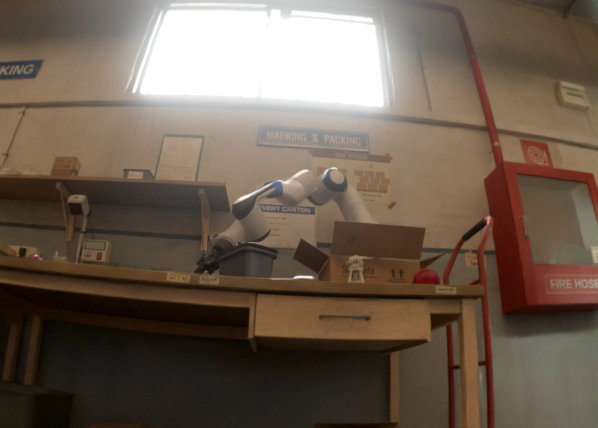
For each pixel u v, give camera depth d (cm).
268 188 158.7
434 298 107.8
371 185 208.9
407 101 233.7
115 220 190.8
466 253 198.2
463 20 255.8
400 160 216.7
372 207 204.3
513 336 183.1
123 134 210.2
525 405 169.8
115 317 165.7
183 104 219.6
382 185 209.4
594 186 196.9
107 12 249.3
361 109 223.1
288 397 166.2
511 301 180.0
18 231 183.7
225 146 211.6
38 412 96.9
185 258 186.6
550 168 198.1
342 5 268.0
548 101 248.1
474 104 238.4
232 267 125.2
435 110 233.0
